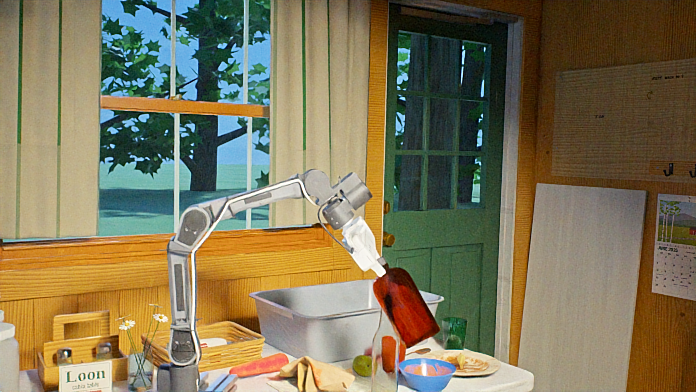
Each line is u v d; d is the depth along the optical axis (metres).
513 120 3.417
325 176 1.508
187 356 1.486
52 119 2.088
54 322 1.755
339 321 1.953
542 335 3.387
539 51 3.454
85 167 2.167
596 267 3.162
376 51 2.860
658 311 2.968
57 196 2.123
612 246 3.101
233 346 1.904
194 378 1.514
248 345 1.933
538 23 3.434
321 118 2.651
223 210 1.468
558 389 3.290
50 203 2.106
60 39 2.093
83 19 2.128
